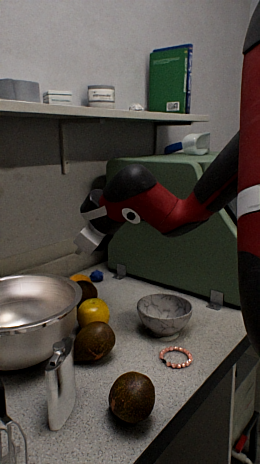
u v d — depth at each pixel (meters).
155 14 1.413
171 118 1.245
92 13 1.169
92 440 0.581
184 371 0.740
